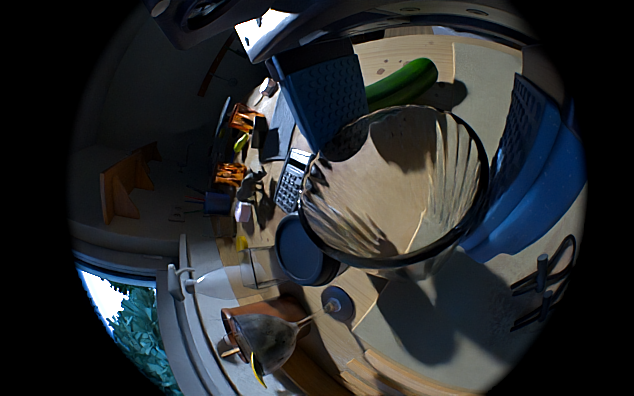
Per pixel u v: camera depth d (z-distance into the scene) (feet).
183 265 0.984
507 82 0.212
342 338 0.569
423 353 0.283
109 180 0.564
